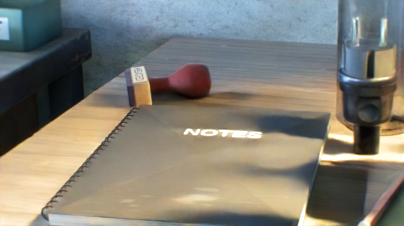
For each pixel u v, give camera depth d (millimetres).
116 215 571
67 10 1078
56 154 703
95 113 790
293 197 590
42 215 590
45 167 679
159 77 815
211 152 666
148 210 577
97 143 723
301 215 565
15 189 642
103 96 833
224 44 991
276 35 1013
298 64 914
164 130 711
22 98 938
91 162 652
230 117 735
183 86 808
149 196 596
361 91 658
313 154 657
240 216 566
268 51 961
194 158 656
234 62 926
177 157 658
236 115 739
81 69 1087
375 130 678
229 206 579
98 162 653
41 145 722
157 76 887
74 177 642
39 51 984
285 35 1010
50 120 1130
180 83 808
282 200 586
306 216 592
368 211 596
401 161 673
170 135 700
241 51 963
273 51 961
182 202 587
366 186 633
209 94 831
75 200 593
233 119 730
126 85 863
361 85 656
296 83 856
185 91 810
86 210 579
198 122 726
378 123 668
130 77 817
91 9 1069
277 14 1006
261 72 891
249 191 600
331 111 780
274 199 588
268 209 574
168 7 1040
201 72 807
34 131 1065
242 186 608
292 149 667
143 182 618
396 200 610
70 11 1078
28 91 948
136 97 793
